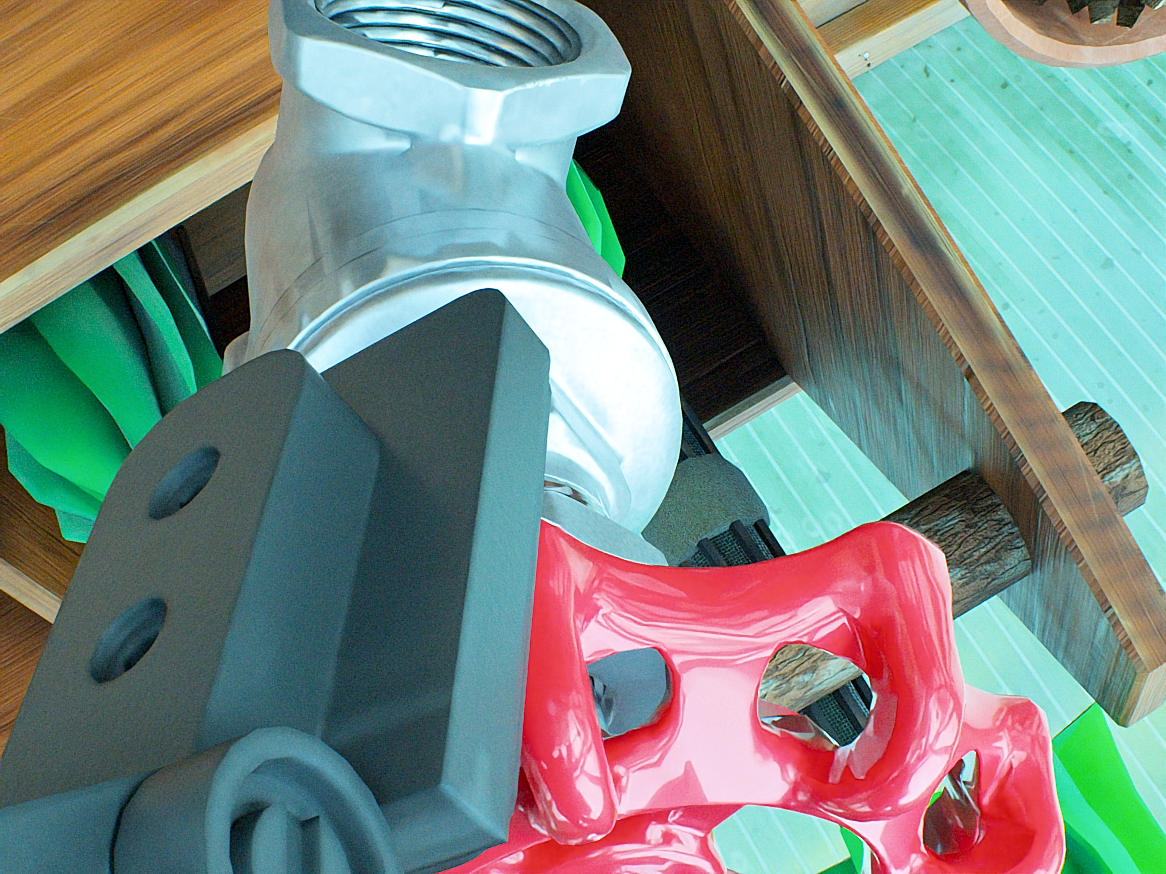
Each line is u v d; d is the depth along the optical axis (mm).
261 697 65
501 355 84
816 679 273
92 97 269
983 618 455
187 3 274
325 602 73
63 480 275
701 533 335
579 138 467
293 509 74
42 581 376
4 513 375
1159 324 485
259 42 263
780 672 270
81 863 52
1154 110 526
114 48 274
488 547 73
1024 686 441
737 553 335
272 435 77
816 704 312
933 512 276
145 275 296
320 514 76
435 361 88
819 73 258
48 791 65
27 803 51
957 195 530
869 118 257
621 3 341
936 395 276
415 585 72
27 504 397
